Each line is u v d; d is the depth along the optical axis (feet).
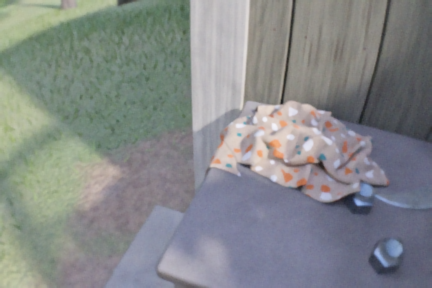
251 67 2.047
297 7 1.665
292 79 1.988
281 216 1.209
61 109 5.573
